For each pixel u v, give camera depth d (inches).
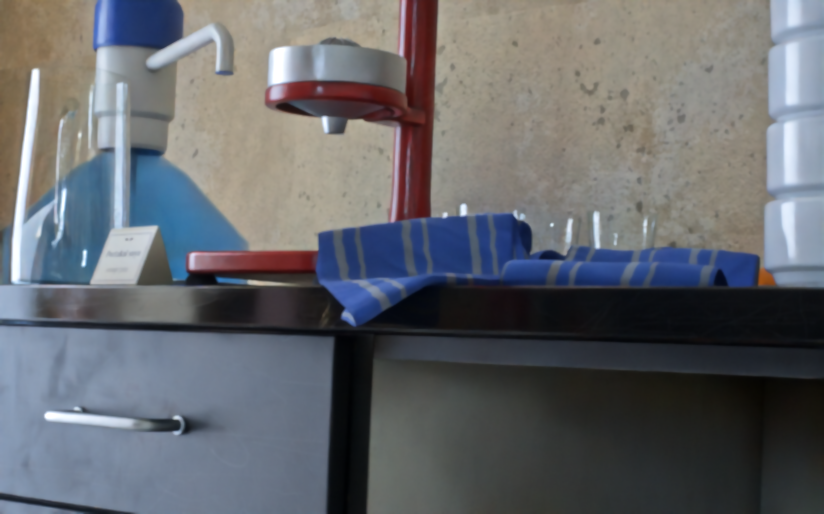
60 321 52.03
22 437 55.51
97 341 53.11
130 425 49.22
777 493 60.52
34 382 55.27
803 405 60.06
